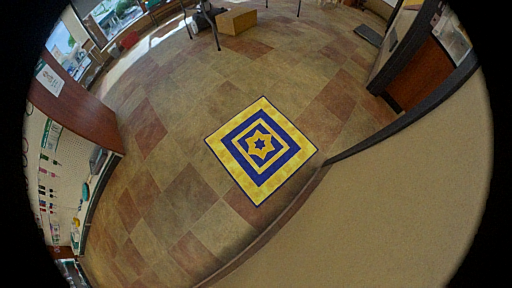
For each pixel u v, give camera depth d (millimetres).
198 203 723
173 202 720
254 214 704
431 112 121
